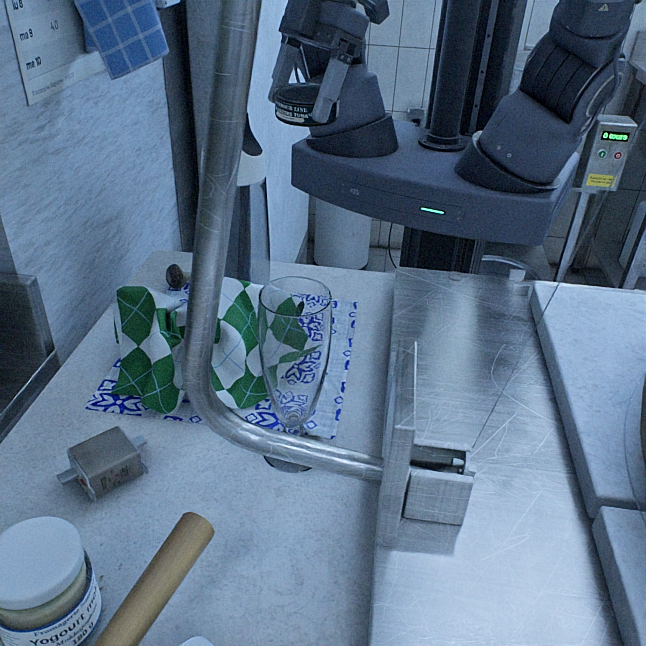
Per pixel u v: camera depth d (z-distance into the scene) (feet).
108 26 2.349
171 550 1.368
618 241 8.361
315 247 8.791
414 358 1.502
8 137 2.032
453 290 2.584
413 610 1.397
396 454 1.348
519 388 2.066
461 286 2.614
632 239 7.471
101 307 2.854
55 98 2.283
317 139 3.450
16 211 2.121
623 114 7.754
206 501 1.765
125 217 3.006
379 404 2.139
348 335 2.470
